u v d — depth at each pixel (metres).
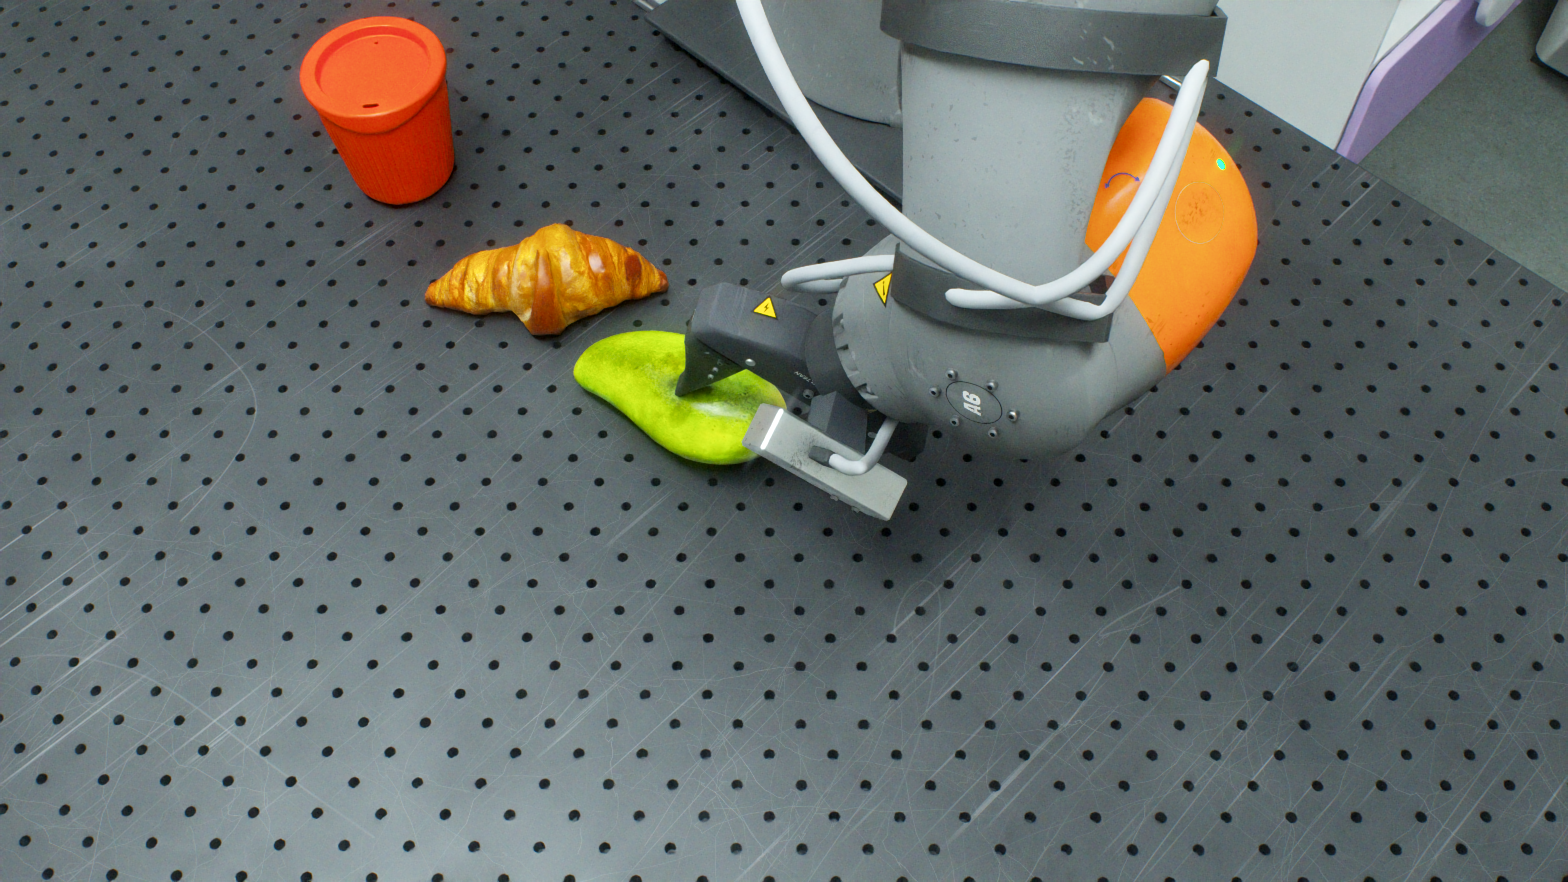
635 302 0.989
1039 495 0.902
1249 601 0.860
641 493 0.907
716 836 0.789
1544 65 2.296
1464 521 0.887
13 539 0.895
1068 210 0.563
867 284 0.720
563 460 0.921
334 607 0.867
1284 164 1.051
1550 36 2.254
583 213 1.034
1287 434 0.924
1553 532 0.882
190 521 0.901
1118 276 0.576
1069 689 0.832
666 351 0.899
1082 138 0.548
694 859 0.782
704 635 0.854
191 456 0.927
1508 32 2.349
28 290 1.003
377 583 0.875
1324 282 0.990
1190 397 0.940
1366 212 1.024
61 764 0.815
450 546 0.889
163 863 0.784
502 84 1.106
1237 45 1.917
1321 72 1.846
